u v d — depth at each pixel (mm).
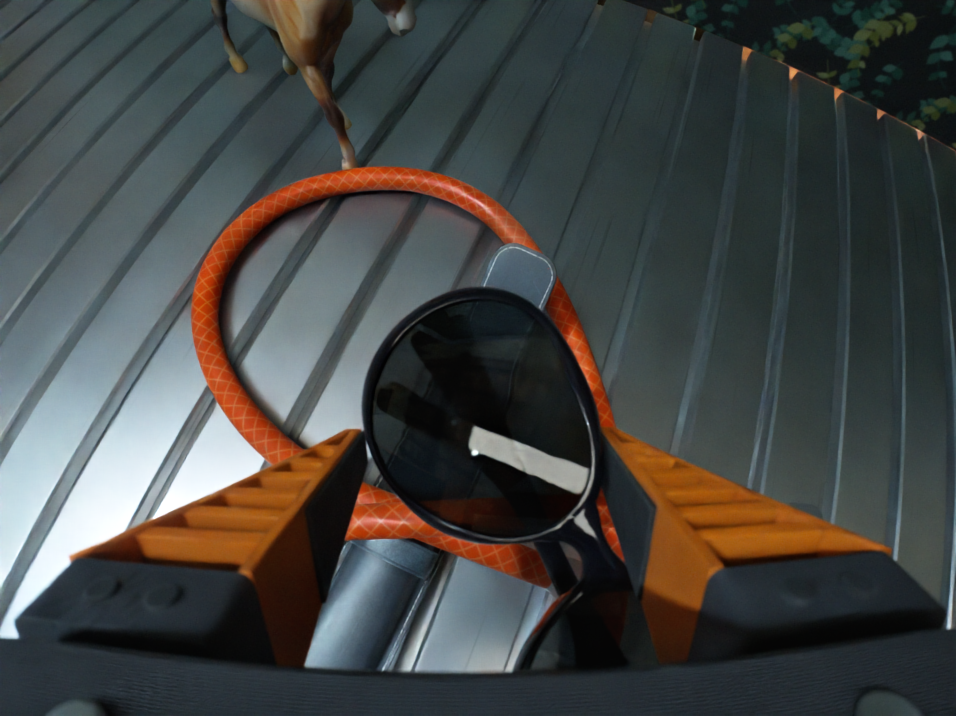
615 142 351
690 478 94
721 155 359
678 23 426
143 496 228
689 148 358
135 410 244
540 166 334
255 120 329
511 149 338
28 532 213
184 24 367
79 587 55
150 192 298
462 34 385
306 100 340
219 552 70
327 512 91
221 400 236
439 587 238
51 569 208
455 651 217
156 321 264
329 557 91
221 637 52
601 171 339
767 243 330
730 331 298
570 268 304
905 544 255
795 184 358
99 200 294
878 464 273
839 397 293
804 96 406
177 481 233
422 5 397
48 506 221
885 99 406
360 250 295
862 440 278
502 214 296
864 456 274
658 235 321
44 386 250
